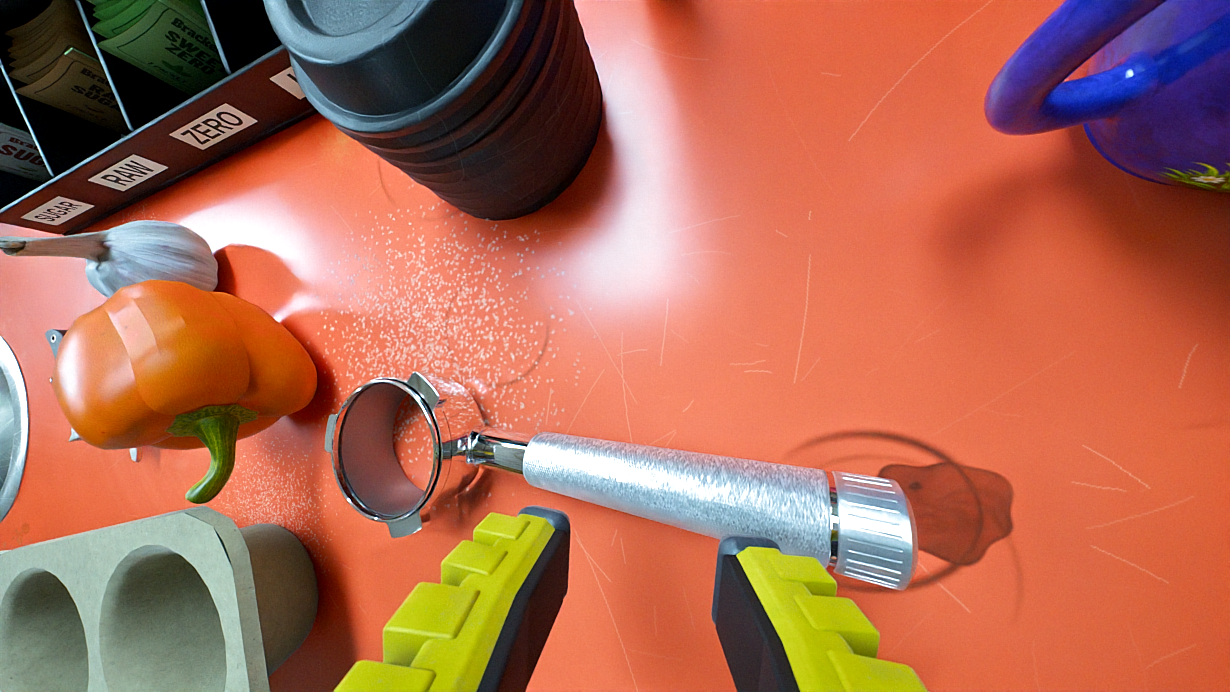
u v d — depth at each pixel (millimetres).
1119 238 114
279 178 218
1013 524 119
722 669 142
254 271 221
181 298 160
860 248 133
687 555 147
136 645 182
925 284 127
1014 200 121
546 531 79
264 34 202
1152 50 86
